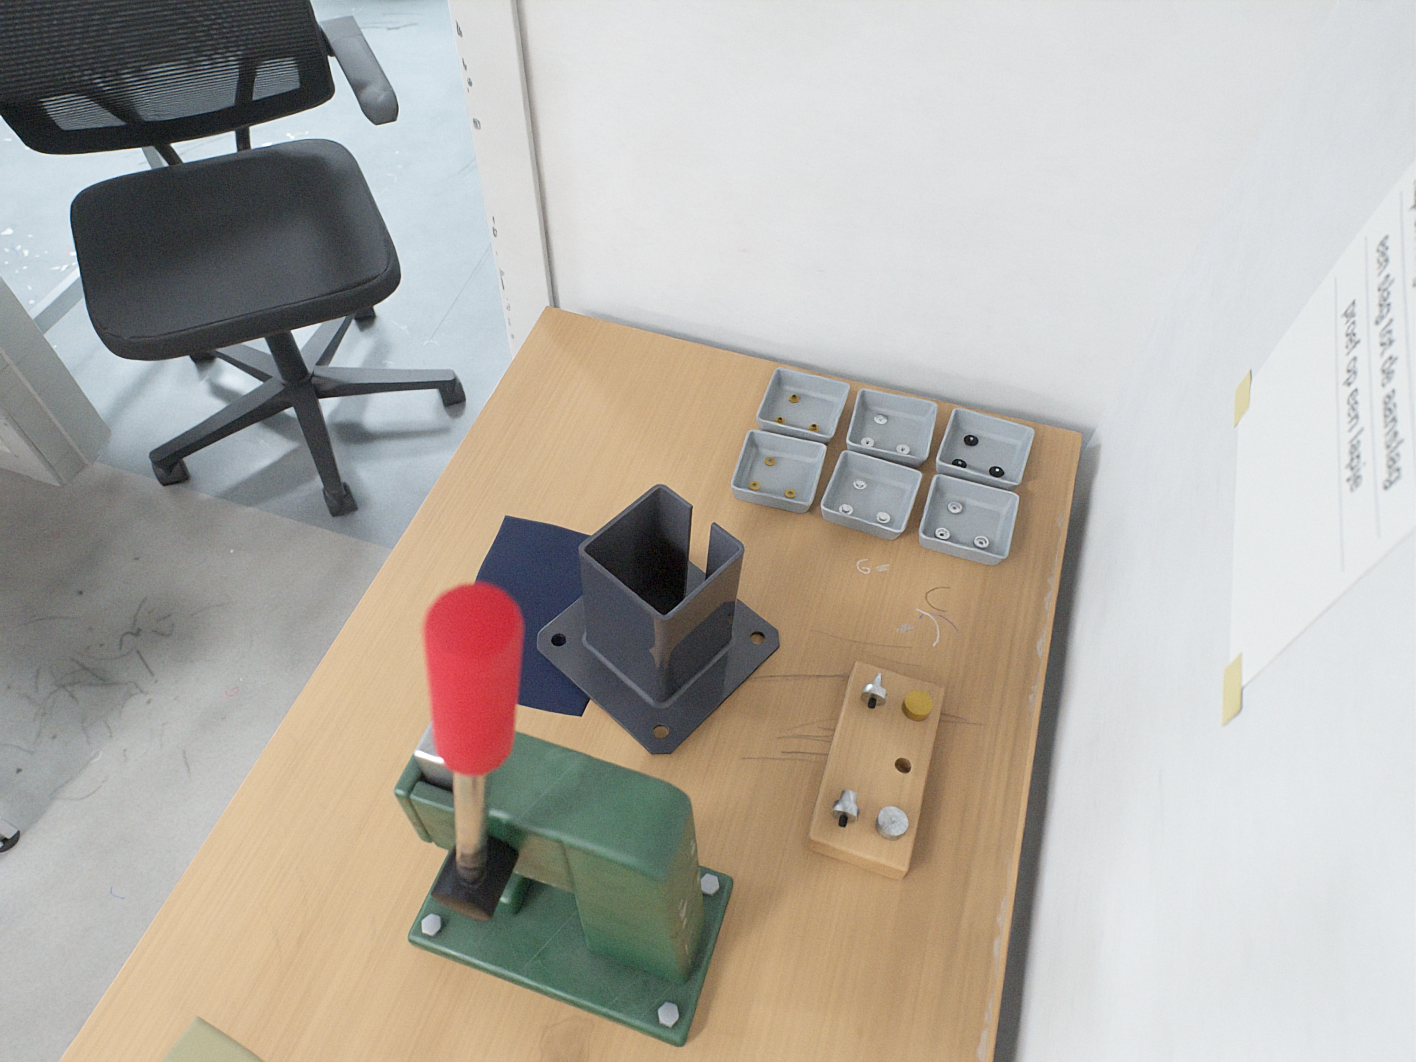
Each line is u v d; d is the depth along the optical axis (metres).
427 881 0.700
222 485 1.927
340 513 1.863
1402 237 0.455
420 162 2.527
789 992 0.659
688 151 0.904
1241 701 0.469
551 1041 0.642
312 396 1.915
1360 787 0.354
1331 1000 0.340
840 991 0.660
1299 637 0.430
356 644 0.808
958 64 0.769
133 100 1.596
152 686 1.680
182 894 0.695
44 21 1.490
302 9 1.581
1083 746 0.709
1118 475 0.844
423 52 2.816
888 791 0.713
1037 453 0.929
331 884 0.699
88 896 1.484
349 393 1.964
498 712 0.300
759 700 0.780
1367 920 0.332
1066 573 0.933
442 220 2.397
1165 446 0.727
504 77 0.892
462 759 0.325
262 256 1.623
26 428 1.806
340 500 1.833
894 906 0.691
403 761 0.750
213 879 0.701
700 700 0.773
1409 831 0.323
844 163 0.863
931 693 0.758
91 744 1.620
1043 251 0.867
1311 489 0.460
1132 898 0.535
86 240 1.642
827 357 1.039
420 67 2.773
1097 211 0.824
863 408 0.956
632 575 0.788
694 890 0.581
